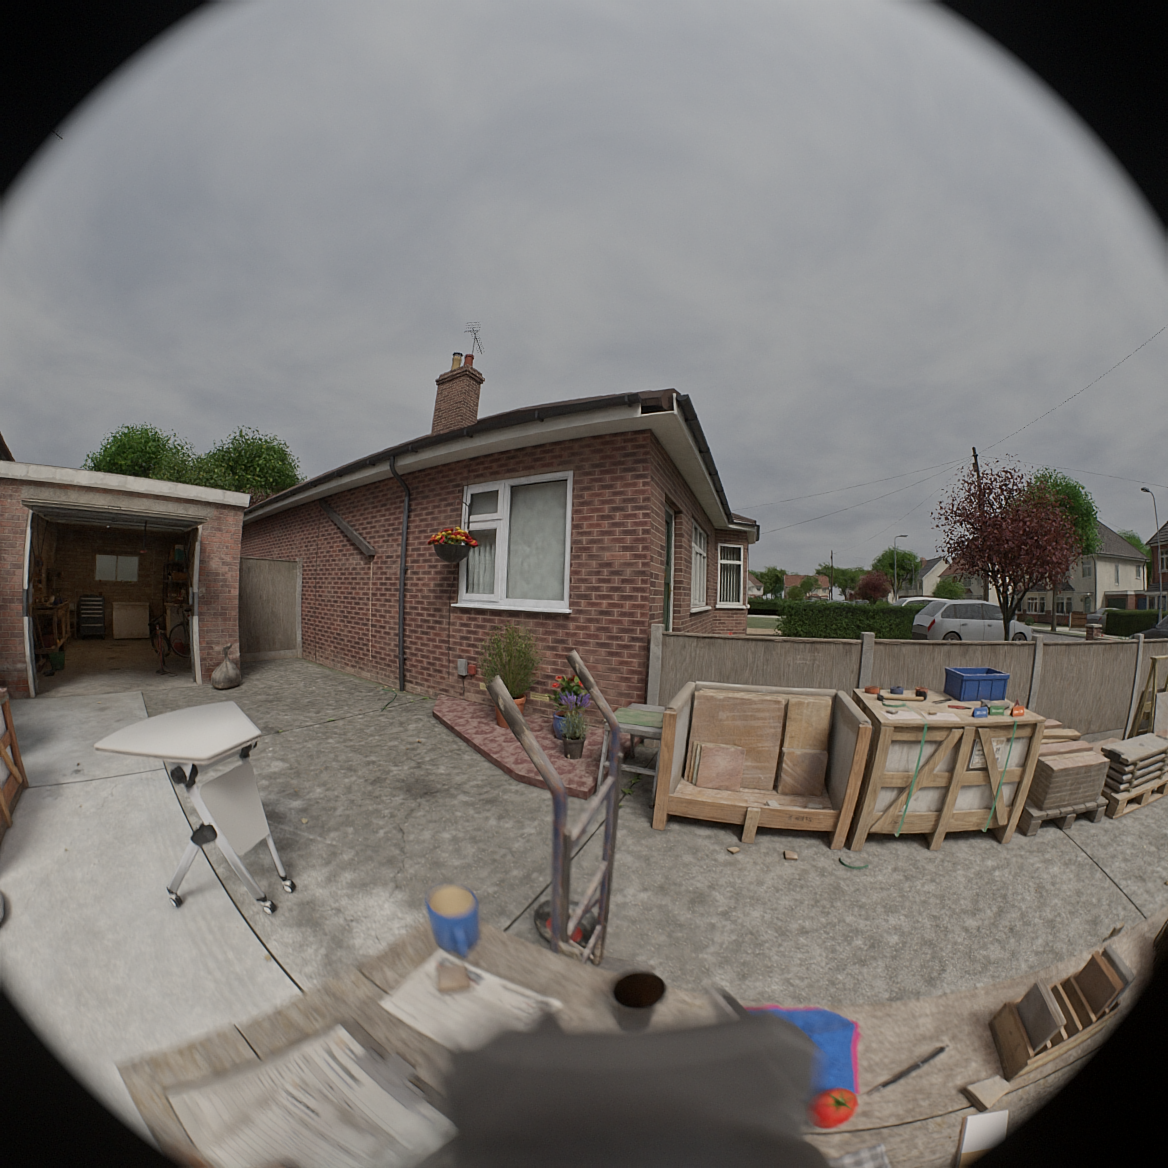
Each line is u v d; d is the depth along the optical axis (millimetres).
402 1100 149
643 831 1997
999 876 809
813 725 2133
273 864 1246
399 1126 110
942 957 590
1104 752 777
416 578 4820
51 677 1934
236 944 700
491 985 377
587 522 3791
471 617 4397
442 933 435
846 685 2650
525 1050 62
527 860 1704
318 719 3362
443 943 436
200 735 1013
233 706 1396
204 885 903
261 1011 475
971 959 491
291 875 1220
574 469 3856
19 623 1229
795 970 845
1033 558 3385
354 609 5457
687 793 2222
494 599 4274
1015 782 1069
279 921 919
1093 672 1362
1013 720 1113
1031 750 1013
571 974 413
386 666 5093
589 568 3775
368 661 5289
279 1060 138
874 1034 181
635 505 3579
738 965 942
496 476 4288
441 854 1673
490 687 681
